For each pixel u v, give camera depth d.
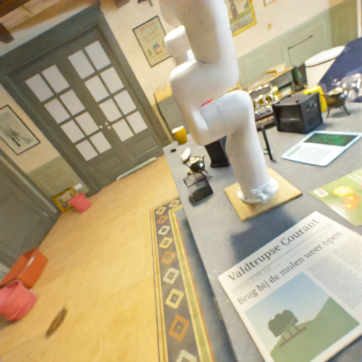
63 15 2.787
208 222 0.624
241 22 3.223
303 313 0.324
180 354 1.036
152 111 3.520
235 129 0.493
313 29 3.492
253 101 1.026
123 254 1.961
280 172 0.664
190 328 1.118
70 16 2.805
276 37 3.414
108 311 1.475
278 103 0.828
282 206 0.541
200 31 0.355
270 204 0.553
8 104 3.086
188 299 1.266
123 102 3.504
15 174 3.345
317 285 0.347
